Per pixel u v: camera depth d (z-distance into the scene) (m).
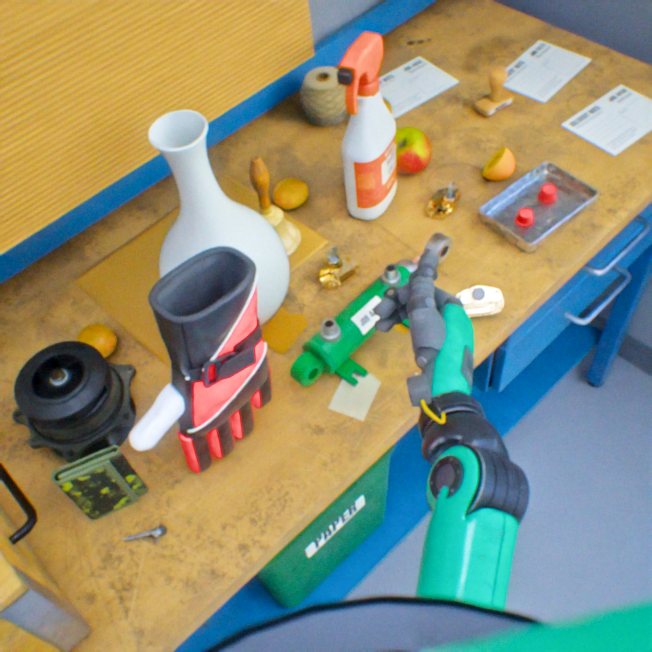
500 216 1.054
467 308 0.947
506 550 0.599
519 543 1.645
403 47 1.330
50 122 0.737
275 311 0.929
